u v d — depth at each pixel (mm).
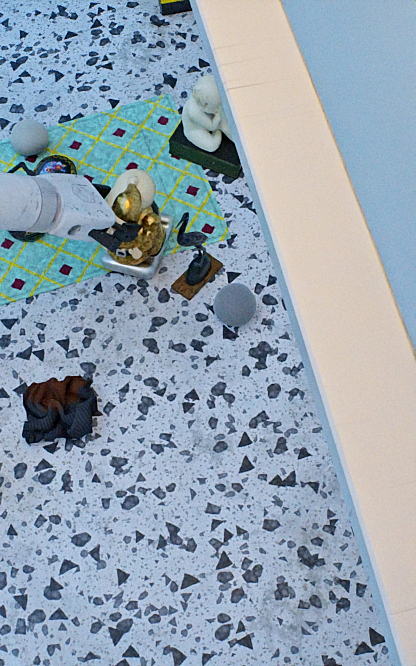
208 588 1222
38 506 1277
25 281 1438
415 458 287
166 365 1373
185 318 1408
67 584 1227
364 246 323
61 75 1636
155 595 1219
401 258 967
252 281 1436
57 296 1429
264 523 1262
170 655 1182
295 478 1291
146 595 1219
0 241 1472
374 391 298
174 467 1301
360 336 307
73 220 1206
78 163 1540
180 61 1647
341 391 298
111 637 1194
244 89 357
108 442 1319
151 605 1213
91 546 1250
